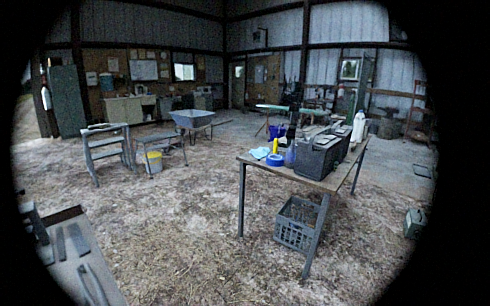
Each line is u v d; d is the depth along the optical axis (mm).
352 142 1664
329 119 5474
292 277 1235
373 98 4959
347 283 1146
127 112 5224
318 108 5986
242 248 1494
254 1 6674
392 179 2468
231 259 1396
